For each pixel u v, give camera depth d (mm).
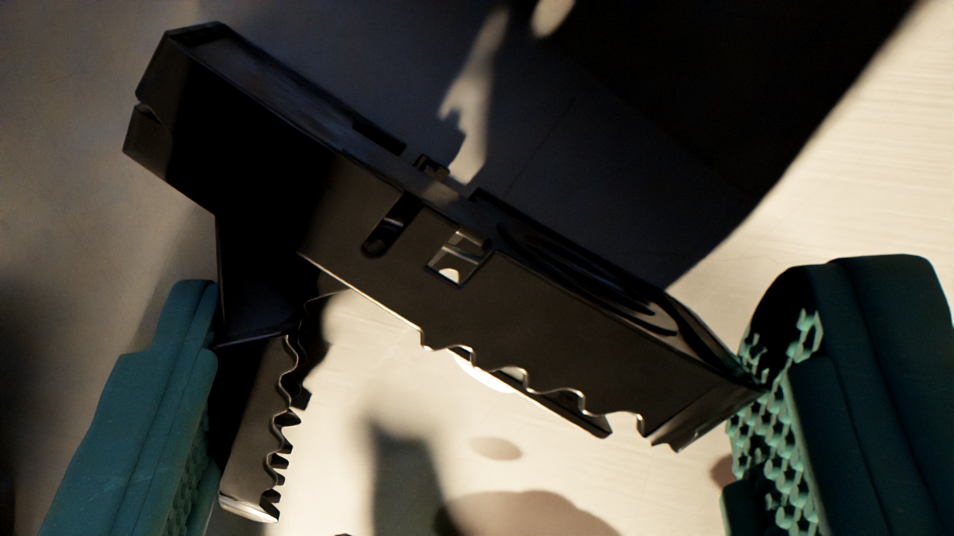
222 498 154
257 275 137
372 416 184
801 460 105
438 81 154
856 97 140
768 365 126
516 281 121
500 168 156
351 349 179
